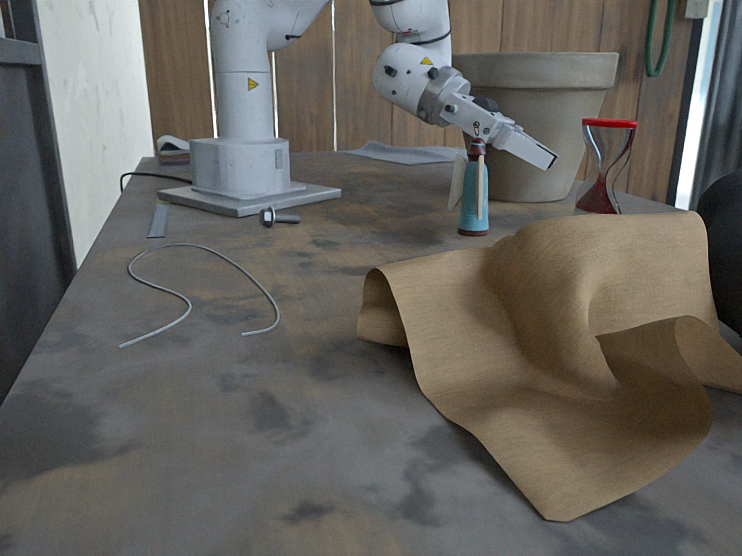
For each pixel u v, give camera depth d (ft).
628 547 0.847
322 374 1.330
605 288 1.215
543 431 1.098
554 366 1.226
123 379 1.307
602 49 6.516
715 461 1.035
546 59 2.718
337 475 0.997
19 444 1.078
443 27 2.781
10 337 3.180
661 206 3.024
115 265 2.078
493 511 0.916
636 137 6.946
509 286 1.305
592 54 2.752
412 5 2.552
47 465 1.020
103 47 9.440
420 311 1.293
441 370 1.275
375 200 3.149
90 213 7.136
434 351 1.276
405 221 2.705
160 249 2.267
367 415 1.172
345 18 5.733
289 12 3.114
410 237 2.441
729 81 7.225
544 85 2.757
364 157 4.751
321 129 5.979
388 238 2.426
